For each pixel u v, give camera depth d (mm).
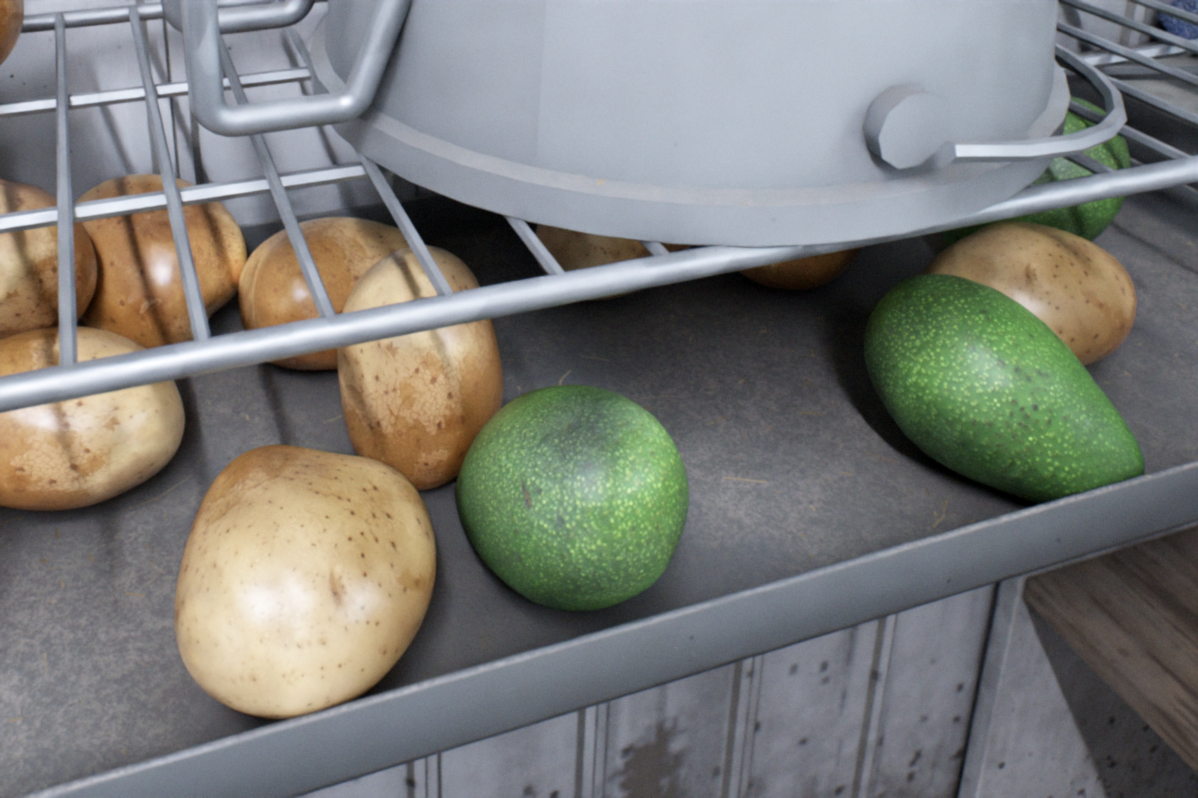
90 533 399
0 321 415
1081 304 438
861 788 905
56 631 361
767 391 471
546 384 476
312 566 311
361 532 323
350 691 309
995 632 879
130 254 470
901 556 358
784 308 527
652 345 501
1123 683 772
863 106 305
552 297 290
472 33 322
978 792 920
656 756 821
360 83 339
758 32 296
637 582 329
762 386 474
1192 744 724
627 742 807
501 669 319
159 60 540
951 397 393
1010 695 890
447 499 414
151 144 556
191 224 482
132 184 499
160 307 465
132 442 386
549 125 315
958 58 312
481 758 766
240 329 513
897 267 560
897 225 311
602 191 309
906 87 304
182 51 543
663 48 300
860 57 301
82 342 406
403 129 345
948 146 291
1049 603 828
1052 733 926
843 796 908
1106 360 490
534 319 520
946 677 901
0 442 377
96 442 381
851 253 522
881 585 359
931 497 414
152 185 499
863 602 359
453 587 377
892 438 444
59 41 457
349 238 474
